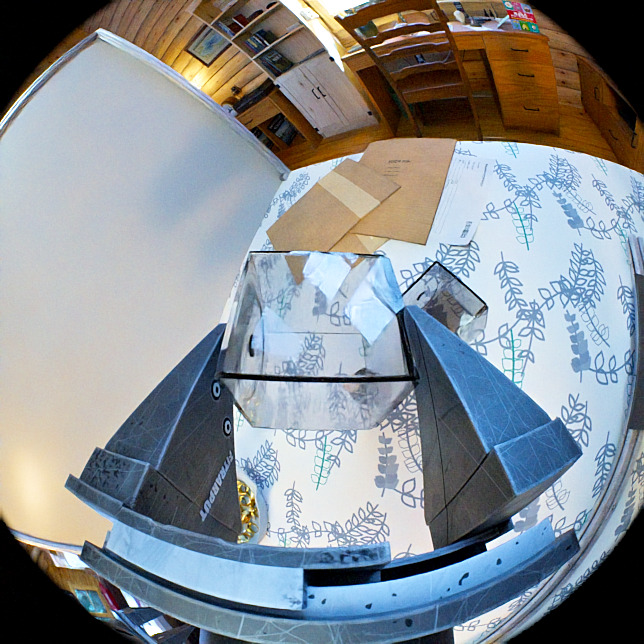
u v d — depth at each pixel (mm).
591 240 183
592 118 465
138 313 430
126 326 411
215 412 85
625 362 121
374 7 381
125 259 388
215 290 572
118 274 382
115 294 383
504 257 270
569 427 157
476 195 315
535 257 241
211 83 1675
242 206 582
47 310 263
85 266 321
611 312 151
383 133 1579
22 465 157
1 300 165
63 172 225
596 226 177
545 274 228
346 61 934
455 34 491
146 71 258
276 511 333
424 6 308
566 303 201
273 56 1236
